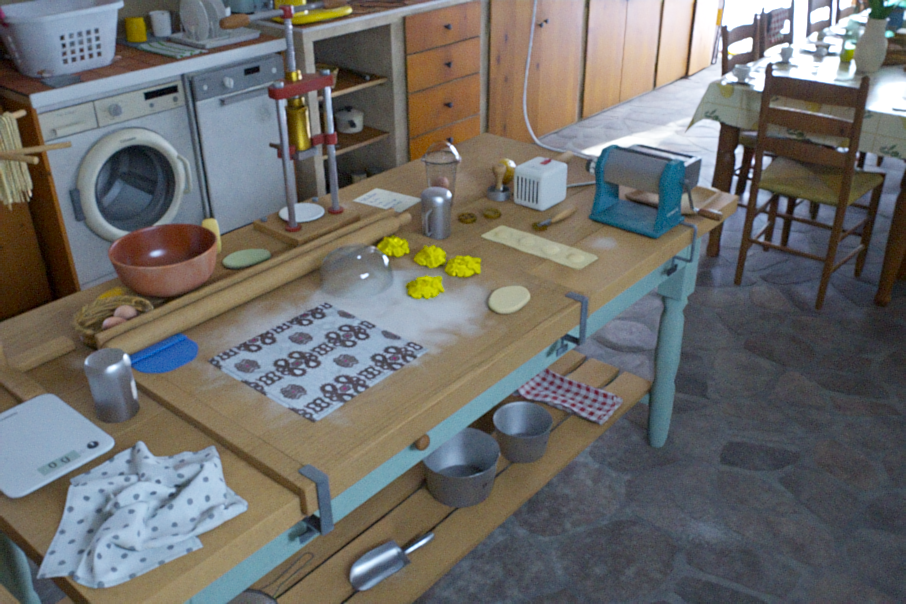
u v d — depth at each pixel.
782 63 3.650
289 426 1.374
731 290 3.492
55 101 2.949
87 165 3.137
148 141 3.282
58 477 1.304
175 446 1.367
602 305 1.837
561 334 1.698
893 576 2.162
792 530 2.306
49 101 2.934
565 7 4.918
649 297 3.447
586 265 1.909
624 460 2.566
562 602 2.101
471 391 1.506
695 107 5.727
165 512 1.212
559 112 5.208
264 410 1.412
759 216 4.137
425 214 2.015
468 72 4.438
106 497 1.236
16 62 3.094
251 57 3.572
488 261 1.884
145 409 1.455
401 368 1.517
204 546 1.176
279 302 1.731
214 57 3.374
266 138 3.695
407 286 1.772
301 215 2.098
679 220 2.087
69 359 1.593
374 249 1.942
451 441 2.222
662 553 2.238
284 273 1.773
